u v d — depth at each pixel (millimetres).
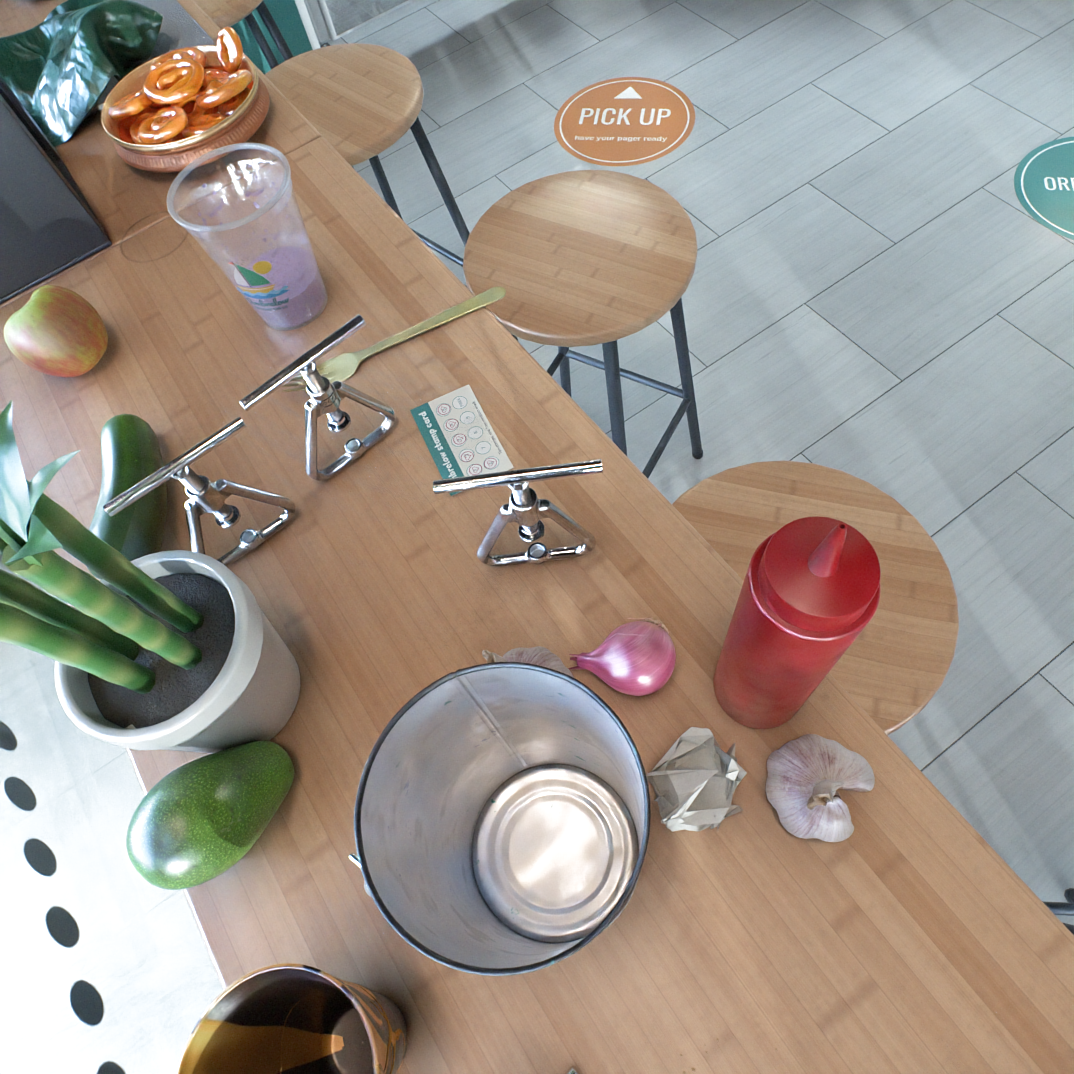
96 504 576
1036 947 380
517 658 443
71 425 616
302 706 483
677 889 411
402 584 514
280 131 763
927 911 392
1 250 661
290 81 1276
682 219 1021
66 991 1275
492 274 1012
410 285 641
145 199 739
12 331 585
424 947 233
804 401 1634
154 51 854
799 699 387
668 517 514
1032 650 1341
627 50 2278
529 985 399
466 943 282
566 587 499
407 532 532
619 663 434
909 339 1676
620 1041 383
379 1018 329
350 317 633
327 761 465
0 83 702
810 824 388
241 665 386
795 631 302
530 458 548
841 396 1629
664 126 2097
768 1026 378
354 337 622
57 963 1296
